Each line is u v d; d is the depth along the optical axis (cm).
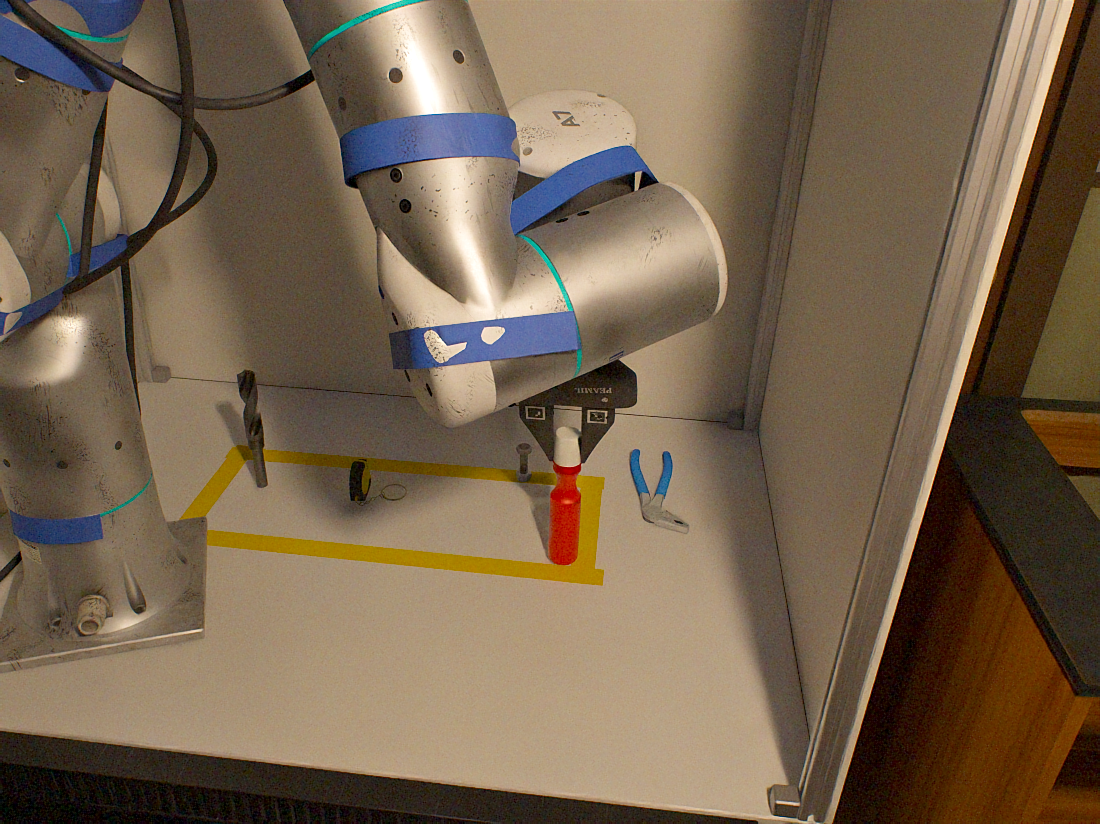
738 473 113.2
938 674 114.1
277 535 100.5
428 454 115.1
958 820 105.8
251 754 75.9
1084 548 97.8
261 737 77.4
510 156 55.4
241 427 119.4
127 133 113.2
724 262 59.7
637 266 57.4
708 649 87.4
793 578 91.0
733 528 103.7
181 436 117.2
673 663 85.8
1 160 58.9
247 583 93.8
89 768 74.7
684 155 106.7
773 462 107.9
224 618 89.4
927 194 58.9
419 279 54.9
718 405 122.5
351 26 51.9
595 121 62.9
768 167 106.2
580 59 102.7
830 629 74.7
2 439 76.1
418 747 76.9
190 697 80.9
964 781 104.8
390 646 86.7
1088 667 83.0
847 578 70.8
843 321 78.9
